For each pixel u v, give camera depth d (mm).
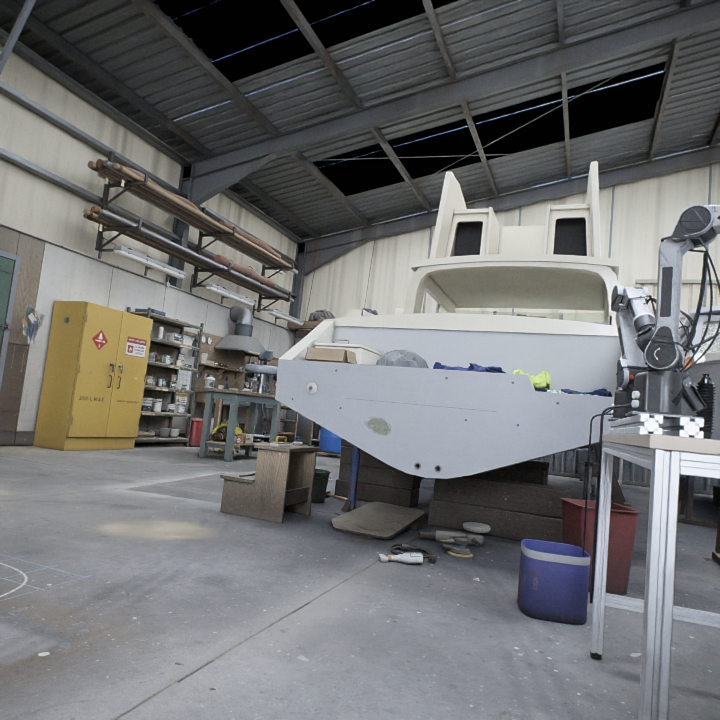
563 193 10826
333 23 6617
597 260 5007
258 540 3155
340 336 4027
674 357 1156
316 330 3864
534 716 1507
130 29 6463
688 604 2732
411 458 3013
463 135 9221
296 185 10453
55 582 2163
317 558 2897
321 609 2158
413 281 5654
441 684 1638
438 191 11153
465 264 5460
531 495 3899
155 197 7870
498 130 9159
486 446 2878
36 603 1939
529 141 9572
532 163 10331
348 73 7502
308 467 4094
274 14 6415
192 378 9337
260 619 1997
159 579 2320
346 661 1728
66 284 7001
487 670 1764
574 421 2739
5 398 6351
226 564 2628
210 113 8115
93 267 7364
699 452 867
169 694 1434
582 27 7004
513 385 2866
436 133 9132
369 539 3460
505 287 6301
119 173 7133
